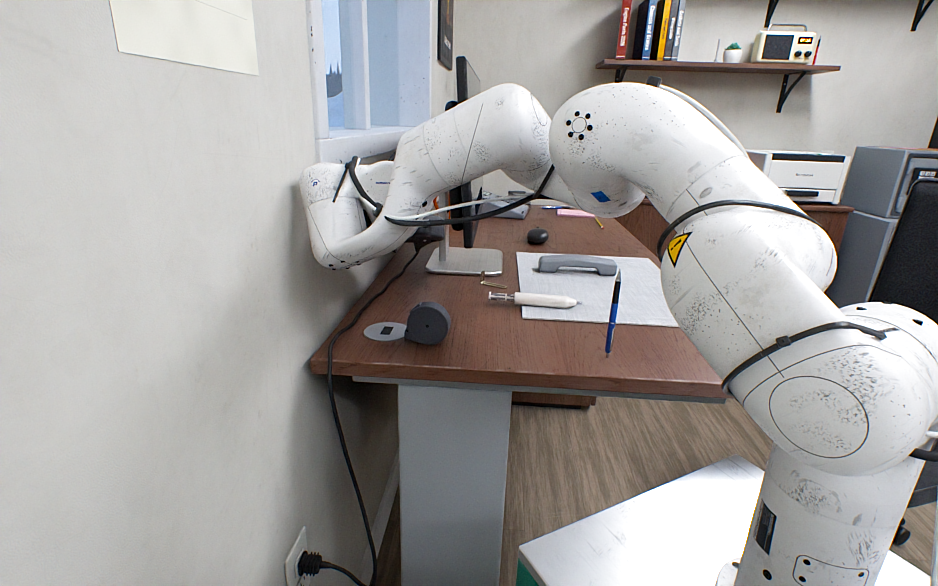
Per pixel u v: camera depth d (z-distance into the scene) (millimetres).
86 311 342
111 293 363
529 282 1088
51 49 306
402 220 590
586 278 1129
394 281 1077
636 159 447
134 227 383
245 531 587
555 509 1463
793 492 404
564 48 2598
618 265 1240
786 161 2314
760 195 406
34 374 305
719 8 2494
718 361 363
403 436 807
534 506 1471
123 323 377
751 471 672
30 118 294
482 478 824
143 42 381
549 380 713
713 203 370
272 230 617
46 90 304
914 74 2534
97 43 340
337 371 730
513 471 1615
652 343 816
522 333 837
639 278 1142
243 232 547
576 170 476
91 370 349
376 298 974
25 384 300
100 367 357
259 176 577
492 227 1644
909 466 368
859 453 301
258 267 586
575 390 754
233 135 517
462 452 810
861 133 2639
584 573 512
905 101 2577
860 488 373
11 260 287
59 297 320
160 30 399
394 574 1238
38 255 304
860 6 2454
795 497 402
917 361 314
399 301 962
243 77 531
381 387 1282
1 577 291
